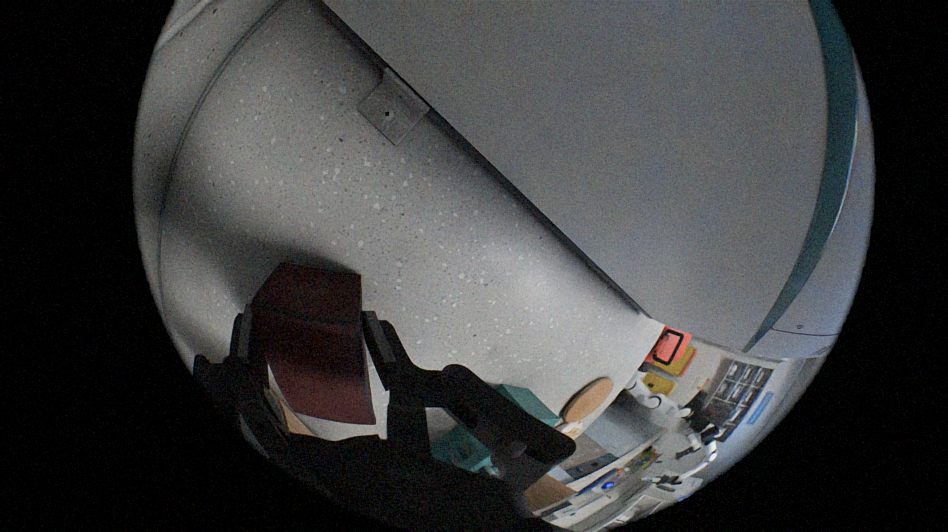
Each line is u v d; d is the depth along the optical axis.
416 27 0.064
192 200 0.059
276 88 0.091
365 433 0.102
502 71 0.060
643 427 1.239
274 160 0.094
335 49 0.106
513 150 0.097
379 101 0.119
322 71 0.104
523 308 0.168
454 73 0.075
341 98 0.111
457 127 0.114
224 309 0.065
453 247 0.144
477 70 0.066
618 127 0.051
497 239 0.157
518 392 0.158
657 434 1.036
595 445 0.833
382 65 0.106
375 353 0.076
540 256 0.173
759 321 0.062
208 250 0.064
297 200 0.101
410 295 0.131
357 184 0.118
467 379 0.072
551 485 0.117
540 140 0.078
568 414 0.198
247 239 0.084
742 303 0.065
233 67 0.072
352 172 0.116
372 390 0.113
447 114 0.108
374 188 0.122
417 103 0.112
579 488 0.419
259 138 0.088
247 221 0.084
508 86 0.064
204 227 0.064
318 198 0.107
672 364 1.685
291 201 0.100
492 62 0.059
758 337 0.072
